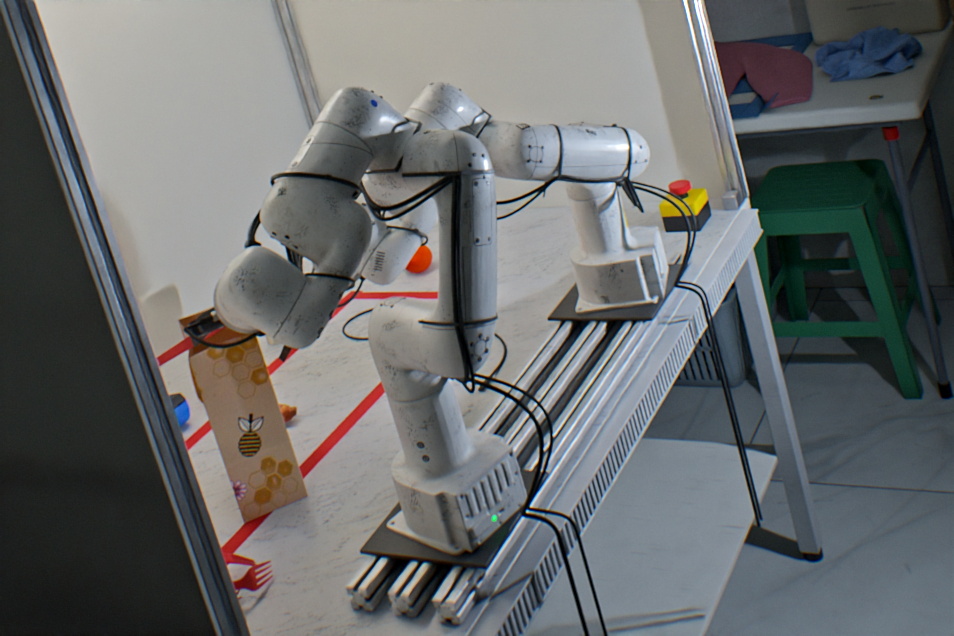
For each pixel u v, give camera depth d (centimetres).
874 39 289.2
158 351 229.0
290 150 268.1
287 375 211.2
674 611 206.0
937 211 324.6
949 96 314.4
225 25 255.9
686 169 235.5
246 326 135.7
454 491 143.5
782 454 238.2
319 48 270.1
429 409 146.5
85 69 223.2
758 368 235.2
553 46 241.6
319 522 165.4
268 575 157.0
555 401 174.7
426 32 255.1
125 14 233.1
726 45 327.8
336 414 193.1
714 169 232.6
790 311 329.1
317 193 136.8
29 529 114.8
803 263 325.8
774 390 235.0
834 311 332.5
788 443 236.9
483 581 142.8
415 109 177.2
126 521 107.1
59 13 219.9
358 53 265.3
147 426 102.3
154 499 104.3
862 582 233.3
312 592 151.2
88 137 221.7
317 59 271.3
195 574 104.6
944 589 226.0
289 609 149.2
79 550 111.9
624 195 243.7
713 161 232.2
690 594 208.8
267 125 262.8
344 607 146.7
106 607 112.5
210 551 106.7
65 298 102.1
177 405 204.3
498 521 147.3
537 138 173.6
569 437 164.3
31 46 98.3
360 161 140.7
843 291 341.6
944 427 271.6
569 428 165.1
